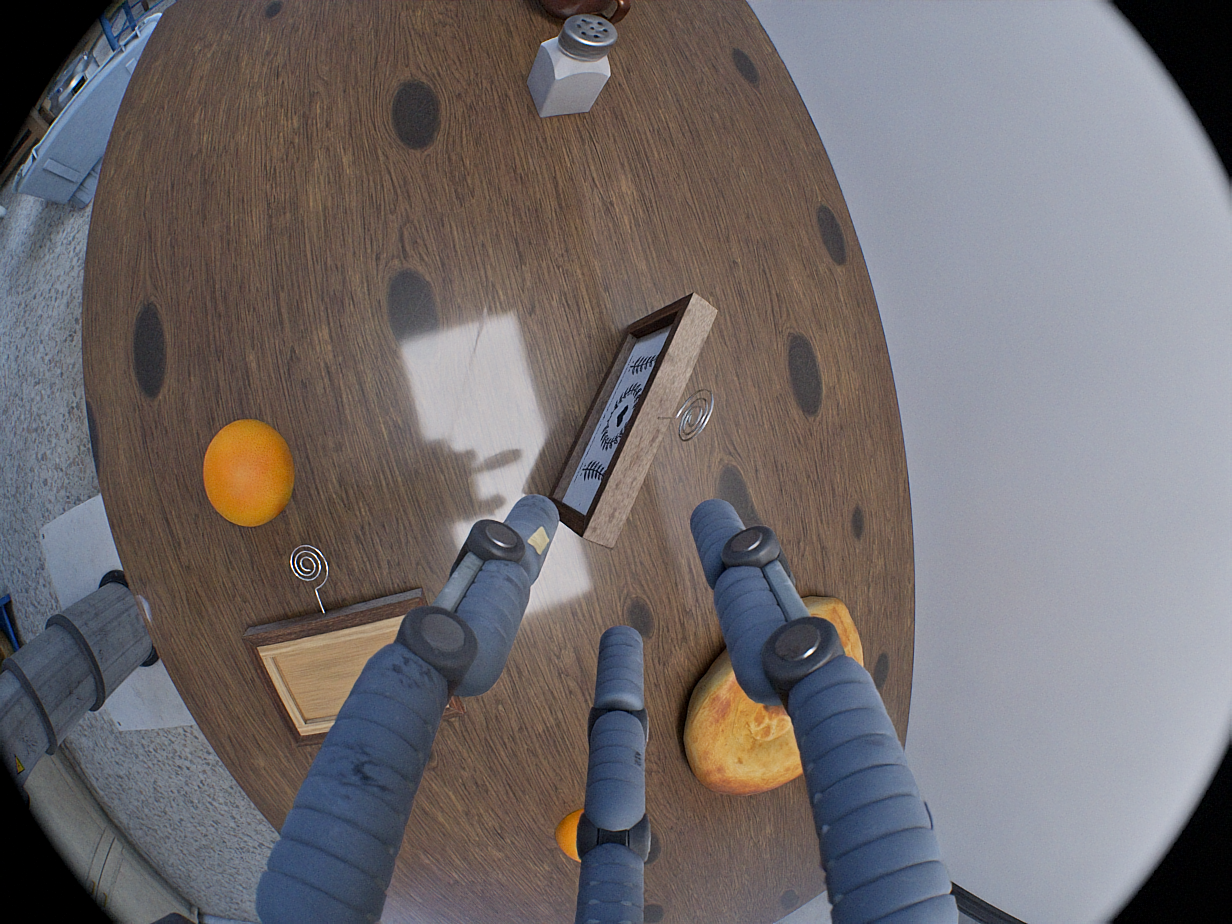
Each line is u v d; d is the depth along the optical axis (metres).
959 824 0.433
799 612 0.091
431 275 0.314
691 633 0.403
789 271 0.415
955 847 0.431
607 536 0.262
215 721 0.263
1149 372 0.179
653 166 0.364
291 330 0.282
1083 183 0.178
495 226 0.326
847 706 0.062
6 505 0.469
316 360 0.291
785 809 0.477
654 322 0.314
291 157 0.263
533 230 0.336
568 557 0.362
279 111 0.250
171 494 0.252
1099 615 0.255
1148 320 0.167
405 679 0.068
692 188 0.377
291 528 0.291
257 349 0.274
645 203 0.364
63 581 0.437
